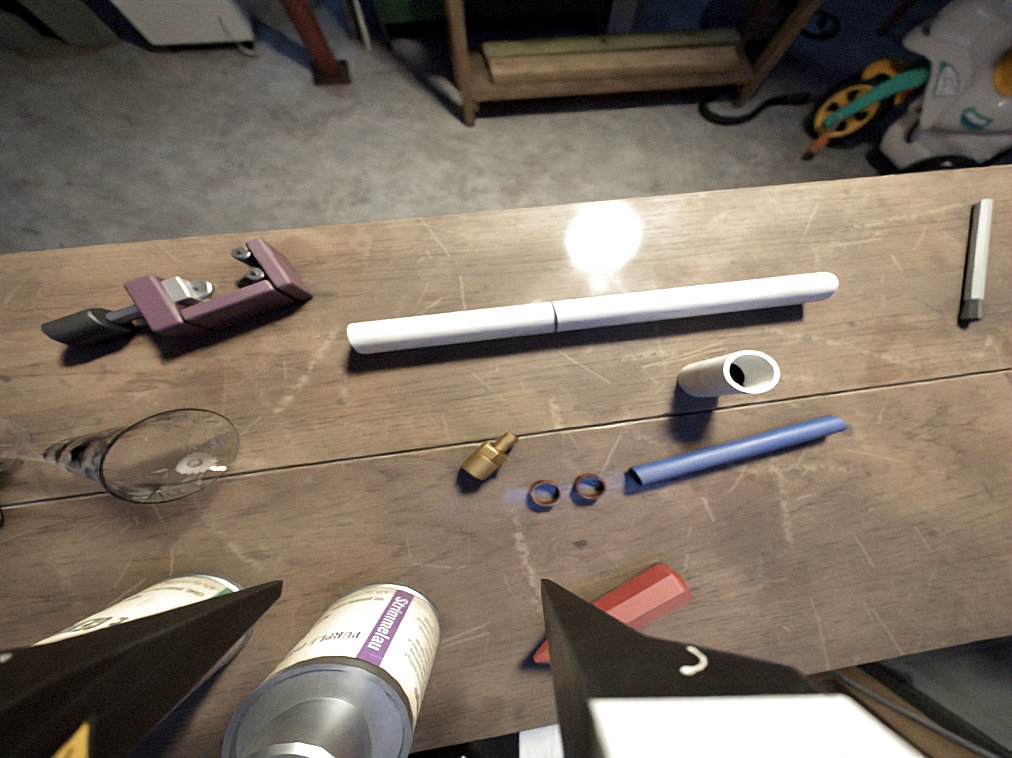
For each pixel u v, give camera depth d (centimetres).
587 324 20.2
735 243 23.7
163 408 19.9
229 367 20.5
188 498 19.2
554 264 22.7
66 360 20.1
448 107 124.2
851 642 19.6
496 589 19.1
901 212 24.8
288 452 19.9
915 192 25.1
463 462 18.9
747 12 117.2
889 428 21.9
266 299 19.7
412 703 13.3
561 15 134.0
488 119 124.2
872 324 23.1
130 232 110.3
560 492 19.5
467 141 122.2
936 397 22.4
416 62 126.9
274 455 19.8
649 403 21.4
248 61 123.5
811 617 19.7
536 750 23.2
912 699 79.7
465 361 21.3
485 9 118.2
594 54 112.1
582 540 19.8
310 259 22.0
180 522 19.0
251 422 20.1
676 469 19.3
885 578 20.3
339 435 20.2
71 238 109.0
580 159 123.2
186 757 17.1
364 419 20.4
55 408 19.7
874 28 140.8
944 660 85.0
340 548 19.1
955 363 22.9
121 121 116.9
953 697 75.0
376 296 21.7
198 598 16.7
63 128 115.4
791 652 19.3
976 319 22.7
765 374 17.9
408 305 21.7
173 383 20.2
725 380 17.3
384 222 22.7
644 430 21.1
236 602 7.9
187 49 123.1
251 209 113.7
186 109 118.9
